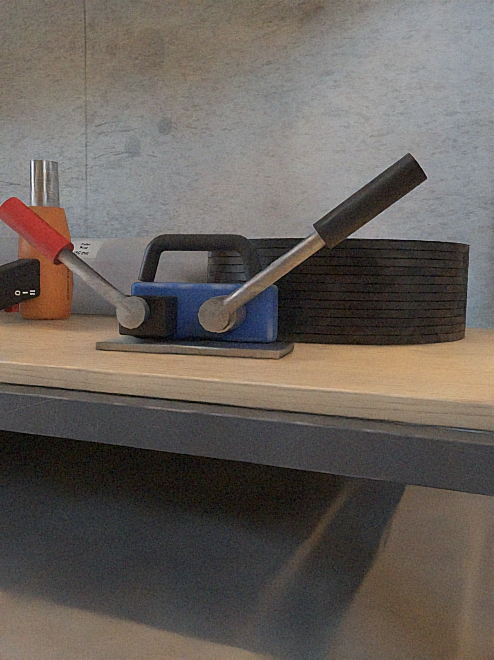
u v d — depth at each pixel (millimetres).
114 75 1193
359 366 508
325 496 817
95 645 486
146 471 905
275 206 1097
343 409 405
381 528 717
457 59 973
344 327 662
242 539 680
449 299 703
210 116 1128
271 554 645
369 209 496
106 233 1225
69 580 585
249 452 405
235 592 568
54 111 1247
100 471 902
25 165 1283
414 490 847
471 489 357
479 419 375
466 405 378
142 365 492
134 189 1196
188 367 486
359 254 654
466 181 981
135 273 969
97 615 527
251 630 509
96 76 1207
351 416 404
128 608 539
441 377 460
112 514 744
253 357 547
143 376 458
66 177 1249
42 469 908
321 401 410
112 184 1212
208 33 1118
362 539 687
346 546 668
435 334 692
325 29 1043
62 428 458
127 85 1184
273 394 422
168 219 1174
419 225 1011
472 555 654
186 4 1129
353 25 1026
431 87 990
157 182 1177
